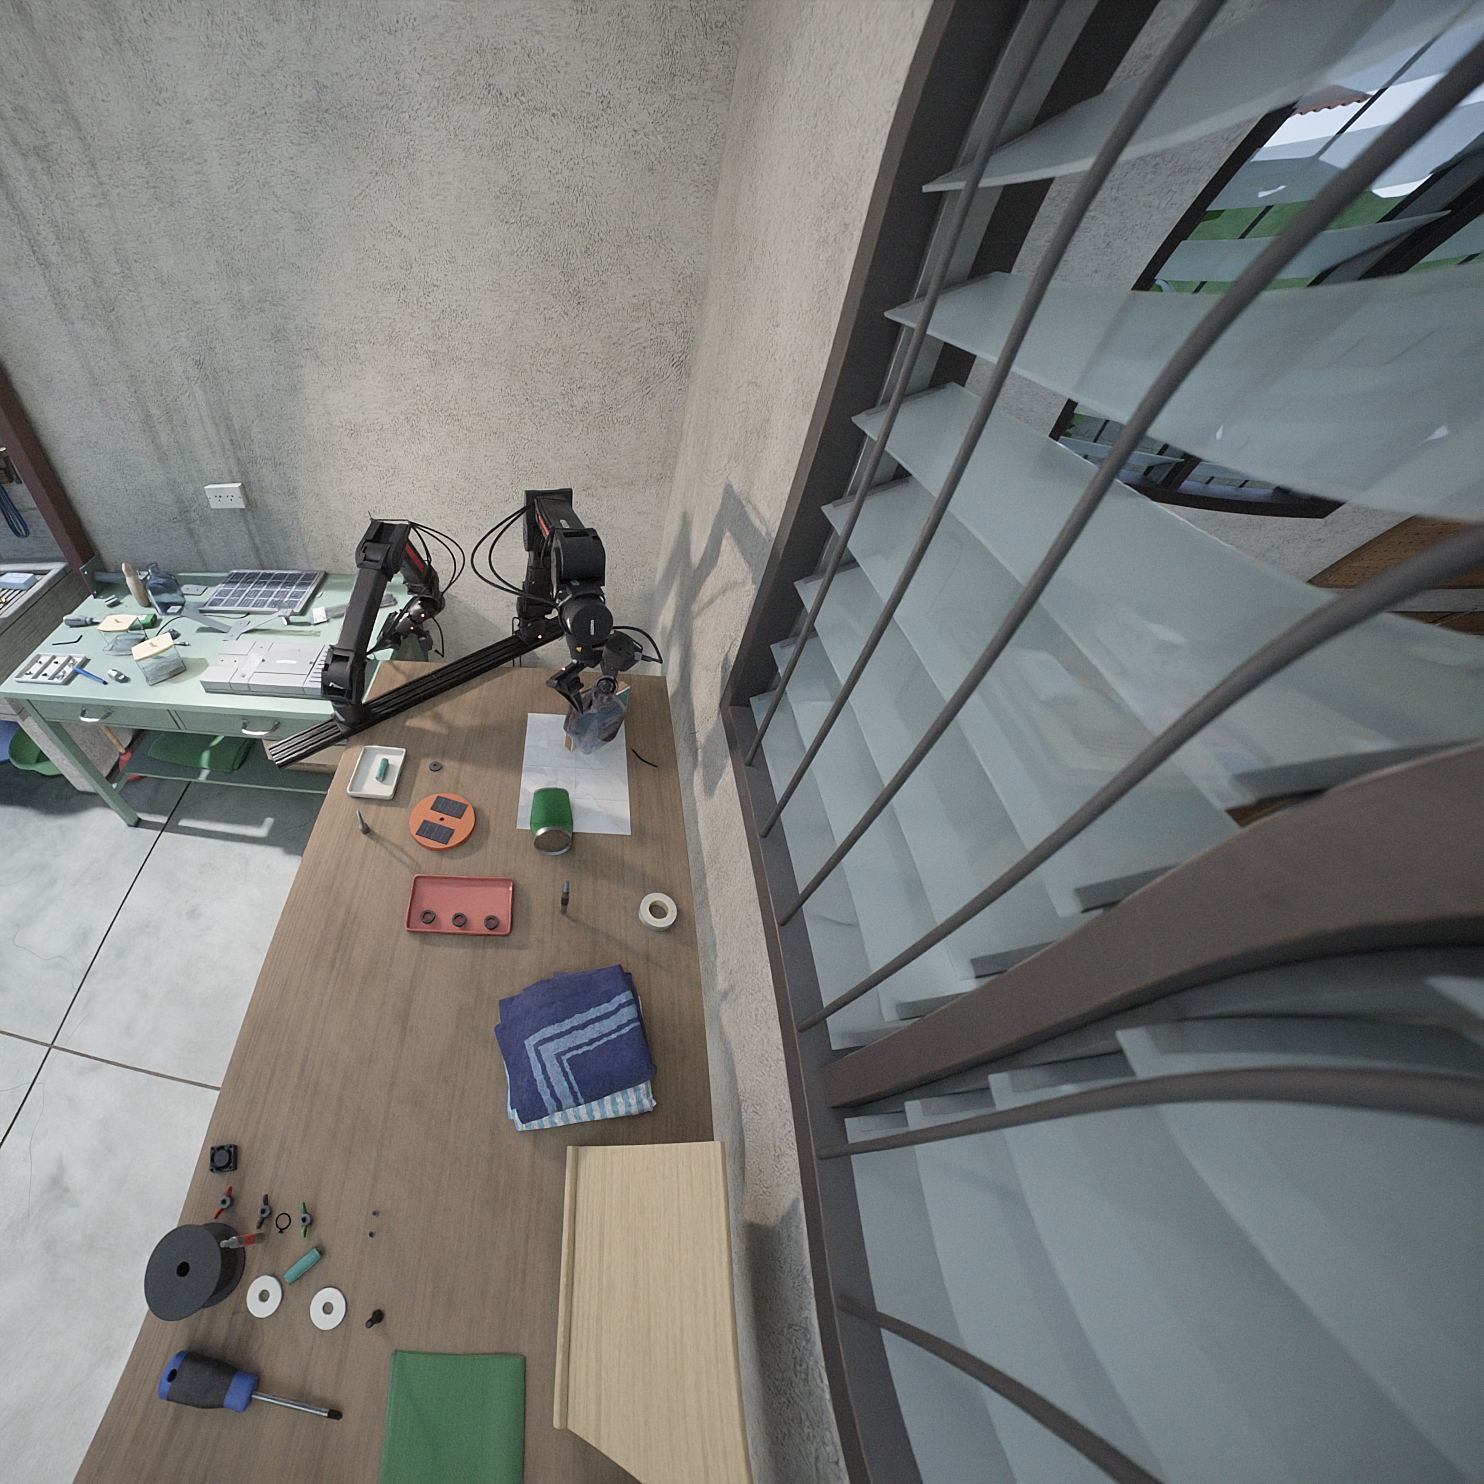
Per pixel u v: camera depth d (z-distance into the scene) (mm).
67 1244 1045
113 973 1533
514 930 857
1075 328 299
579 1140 652
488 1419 445
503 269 1133
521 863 941
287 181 1003
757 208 747
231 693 1358
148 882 1764
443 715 1185
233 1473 421
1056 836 254
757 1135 585
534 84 874
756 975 662
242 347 1269
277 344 1265
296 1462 425
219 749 1902
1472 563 130
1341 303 210
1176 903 196
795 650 634
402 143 954
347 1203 588
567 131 929
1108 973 223
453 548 1685
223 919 1691
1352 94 891
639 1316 449
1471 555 129
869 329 482
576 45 827
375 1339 490
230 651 1412
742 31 793
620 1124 665
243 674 1346
